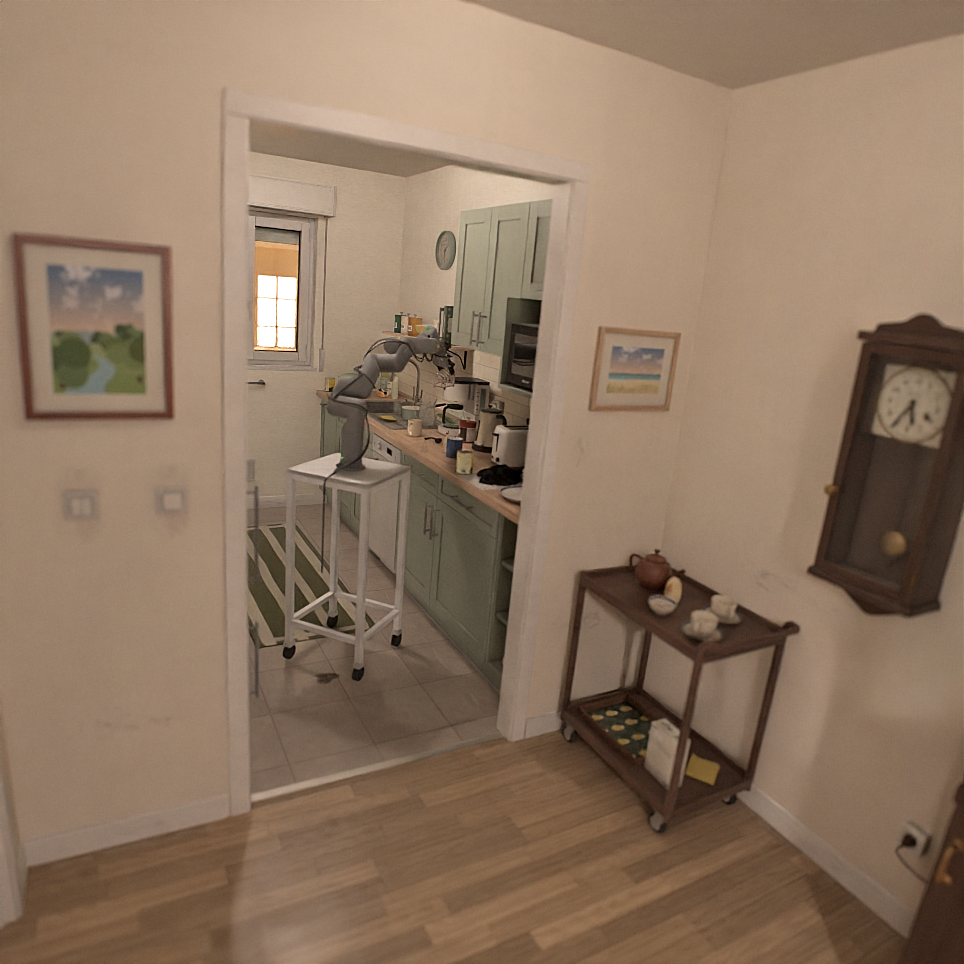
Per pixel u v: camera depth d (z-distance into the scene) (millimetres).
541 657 2678
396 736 2682
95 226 1602
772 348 2305
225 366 1820
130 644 1904
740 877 2137
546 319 2346
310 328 5067
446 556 3333
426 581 3546
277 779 2383
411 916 1901
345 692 2940
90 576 1806
